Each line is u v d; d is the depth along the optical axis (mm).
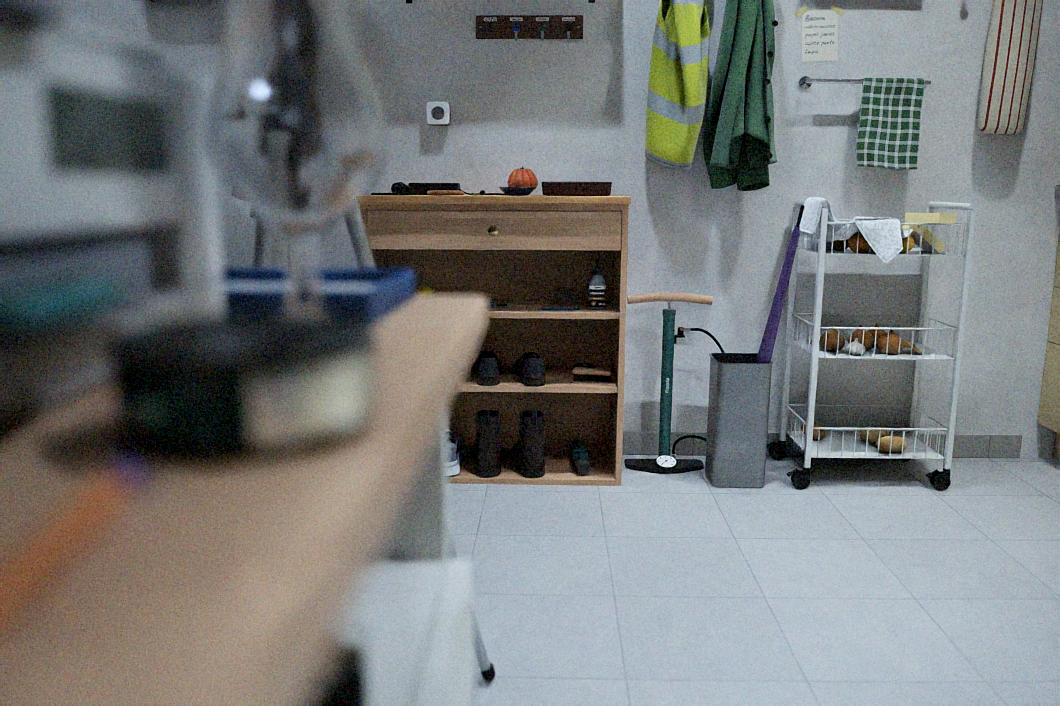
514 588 1932
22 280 266
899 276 2763
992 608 1830
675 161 2598
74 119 318
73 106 317
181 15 2675
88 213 330
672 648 1680
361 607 586
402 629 558
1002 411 2837
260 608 168
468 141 2724
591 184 2447
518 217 2454
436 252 2785
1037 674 1575
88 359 332
